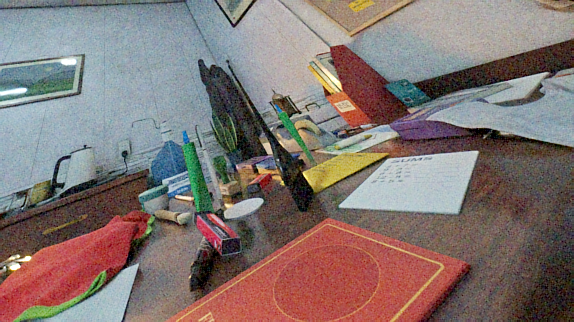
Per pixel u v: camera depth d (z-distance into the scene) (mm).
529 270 98
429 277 107
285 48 1267
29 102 1496
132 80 1821
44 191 1094
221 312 126
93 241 260
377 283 112
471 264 108
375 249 136
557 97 300
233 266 168
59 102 1552
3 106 1442
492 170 182
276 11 1319
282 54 1293
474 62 602
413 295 101
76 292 194
